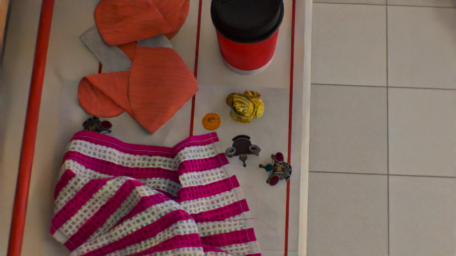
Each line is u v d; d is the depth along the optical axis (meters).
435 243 2.186
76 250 1.249
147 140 1.331
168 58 1.362
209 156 1.317
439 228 2.199
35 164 1.321
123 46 1.382
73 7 1.409
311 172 2.253
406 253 2.179
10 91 1.361
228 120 1.340
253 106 1.334
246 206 1.292
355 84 2.333
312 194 2.233
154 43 1.377
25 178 1.263
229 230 1.253
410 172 2.249
